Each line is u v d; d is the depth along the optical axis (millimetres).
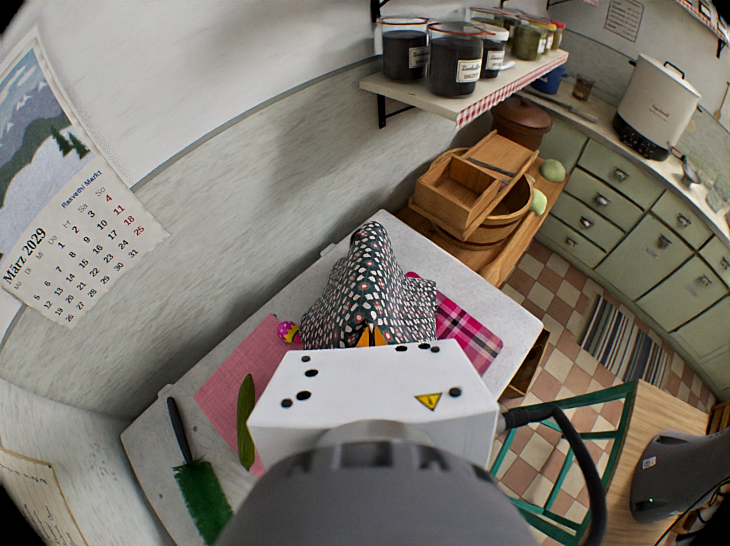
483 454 106
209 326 647
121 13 170
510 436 947
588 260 1351
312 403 118
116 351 444
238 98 386
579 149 1029
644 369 1065
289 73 421
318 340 331
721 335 677
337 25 414
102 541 162
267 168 519
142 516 321
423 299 466
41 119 161
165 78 280
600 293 1381
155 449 418
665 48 578
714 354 738
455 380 125
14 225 182
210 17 265
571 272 1486
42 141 178
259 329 569
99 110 231
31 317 249
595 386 1095
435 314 469
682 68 560
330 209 749
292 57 404
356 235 383
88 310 352
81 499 206
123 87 241
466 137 1112
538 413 116
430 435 103
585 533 261
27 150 162
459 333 530
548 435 1015
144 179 342
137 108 275
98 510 225
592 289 1404
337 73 488
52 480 168
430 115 817
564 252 1522
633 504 248
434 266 627
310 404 117
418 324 375
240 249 590
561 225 1379
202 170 416
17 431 155
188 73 301
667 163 780
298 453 70
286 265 750
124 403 520
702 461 141
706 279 710
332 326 292
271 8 316
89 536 143
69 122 201
